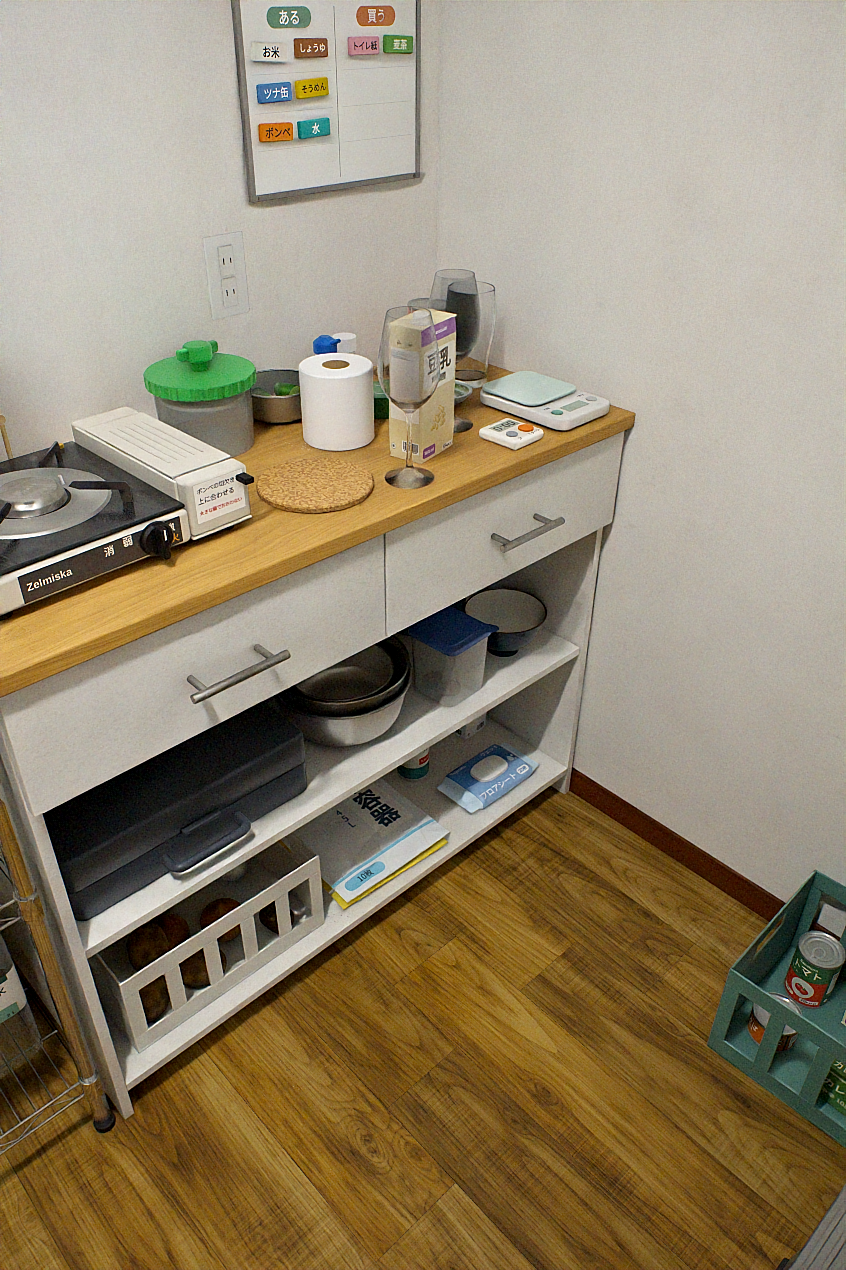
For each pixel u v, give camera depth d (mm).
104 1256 1286
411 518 1269
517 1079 1498
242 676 1129
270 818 1437
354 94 1462
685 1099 1473
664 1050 1541
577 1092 1481
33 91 1165
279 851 1665
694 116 1282
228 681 1119
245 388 1336
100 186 1267
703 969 1668
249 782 1382
